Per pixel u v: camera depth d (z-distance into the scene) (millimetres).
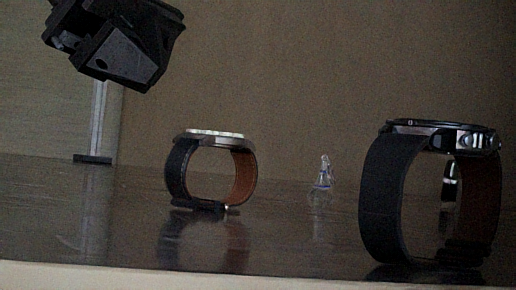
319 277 441
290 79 2841
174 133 3453
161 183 1410
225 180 1903
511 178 2039
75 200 822
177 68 3490
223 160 3129
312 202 1261
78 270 405
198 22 3388
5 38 3750
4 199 742
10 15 3758
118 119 3880
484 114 2133
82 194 922
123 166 2211
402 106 2385
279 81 2891
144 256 458
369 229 512
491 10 2149
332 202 1323
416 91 2345
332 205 1227
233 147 854
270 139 2898
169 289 417
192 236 591
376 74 2490
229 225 713
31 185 986
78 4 927
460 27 2233
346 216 993
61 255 428
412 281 457
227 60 3180
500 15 2123
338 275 456
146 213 753
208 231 641
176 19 959
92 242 497
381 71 2474
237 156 892
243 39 3104
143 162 3650
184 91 3422
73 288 404
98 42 925
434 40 2308
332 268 484
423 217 1125
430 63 2312
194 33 3405
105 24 926
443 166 2231
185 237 580
